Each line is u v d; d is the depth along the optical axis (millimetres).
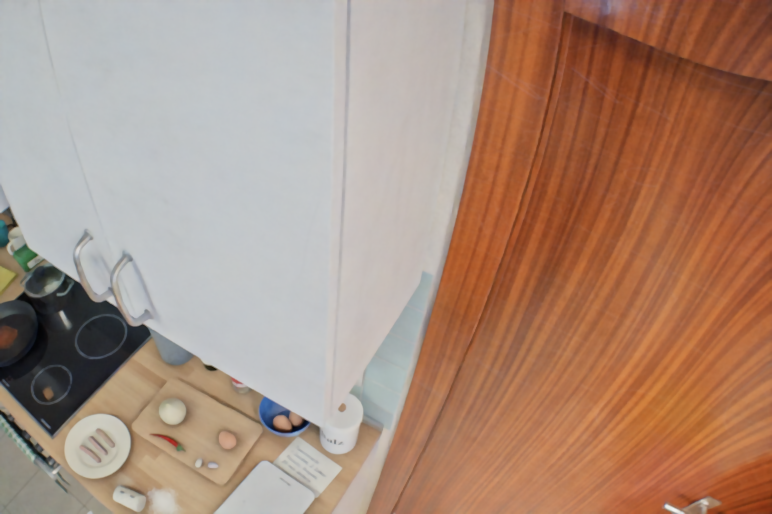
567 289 783
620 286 705
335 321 509
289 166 379
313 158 360
